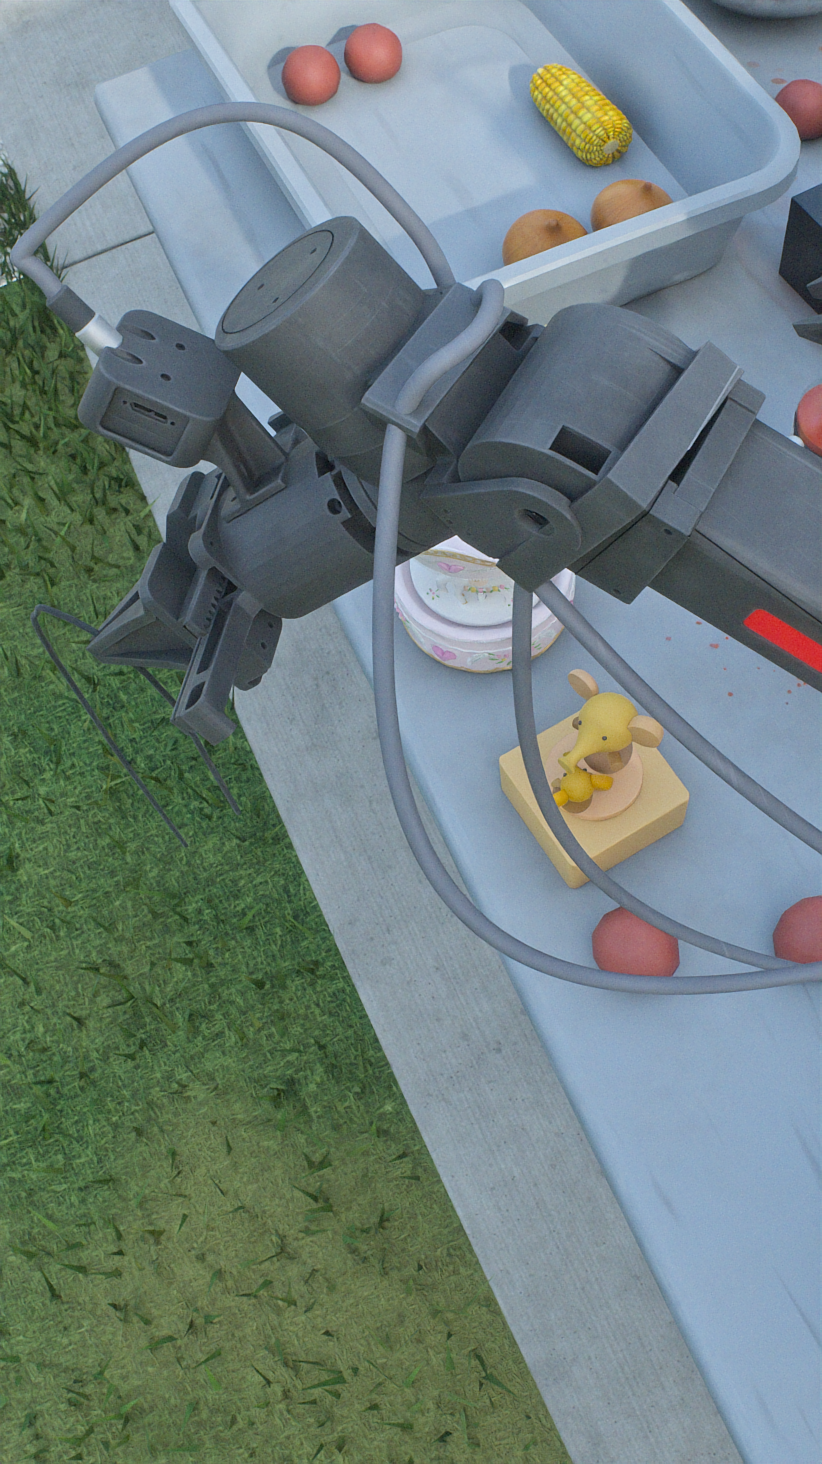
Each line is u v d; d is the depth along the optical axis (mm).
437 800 961
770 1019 887
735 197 973
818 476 455
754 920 912
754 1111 867
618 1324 1508
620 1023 894
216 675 528
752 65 1196
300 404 485
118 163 467
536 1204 1564
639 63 1119
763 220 1125
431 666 995
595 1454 1456
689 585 468
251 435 533
